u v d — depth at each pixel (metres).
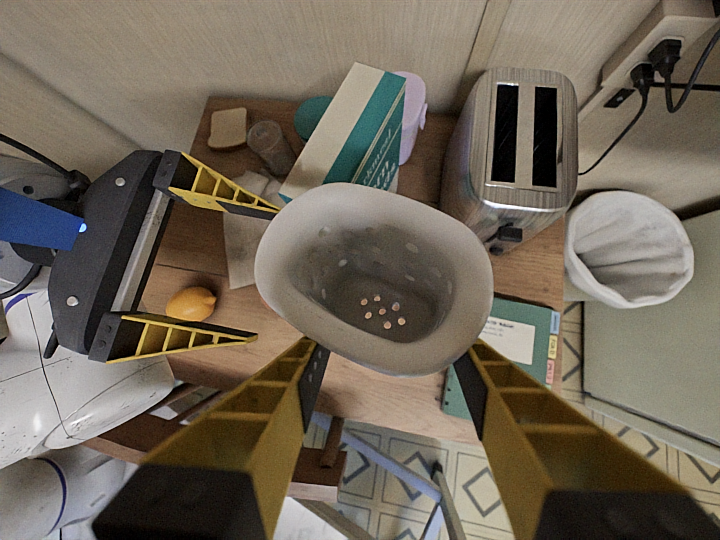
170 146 0.988
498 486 0.077
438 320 0.175
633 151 0.627
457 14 0.411
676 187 0.728
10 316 0.225
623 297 0.722
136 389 0.230
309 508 0.566
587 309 1.121
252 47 0.527
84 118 0.840
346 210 0.156
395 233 0.154
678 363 0.740
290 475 0.083
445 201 0.476
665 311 0.798
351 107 0.289
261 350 0.522
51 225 0.147
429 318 0.219
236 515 0.054
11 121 0.680
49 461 0.523
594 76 0.469
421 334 0.217
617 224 0.836
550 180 0.363
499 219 0.372
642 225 0.787
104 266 0.159
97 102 0.787
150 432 0.406
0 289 0.161
